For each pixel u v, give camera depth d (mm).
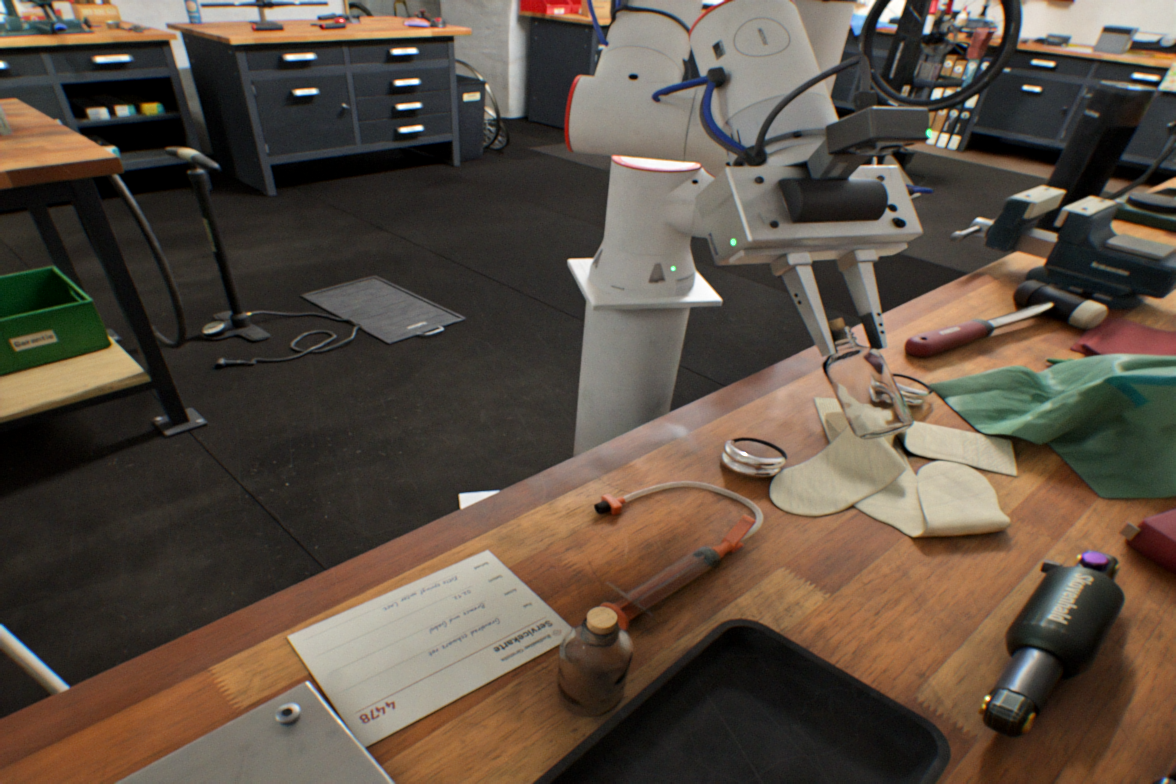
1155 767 425
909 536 591
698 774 409
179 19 3726
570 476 638
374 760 400
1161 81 4197
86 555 1518
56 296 2002
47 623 1366
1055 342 909
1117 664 489
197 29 3279
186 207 3408
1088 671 483
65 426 1901
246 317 2374
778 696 455
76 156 1427
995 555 576
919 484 644
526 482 629
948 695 463
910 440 704
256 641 475
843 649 491
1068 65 4474
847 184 492
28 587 1438
